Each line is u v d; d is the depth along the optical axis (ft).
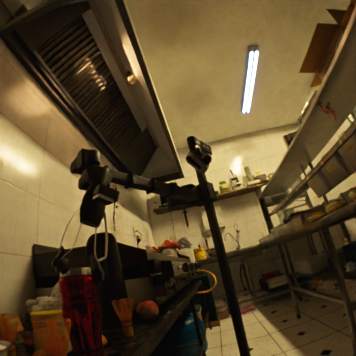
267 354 3.896
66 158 4.850
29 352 1.121
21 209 3.005
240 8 5.801
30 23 3.189
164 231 11.536
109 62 5.603
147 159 10.514
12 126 3.097
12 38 3.087
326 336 3.699
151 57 7.105
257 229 10.927
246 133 13.275
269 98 10.475
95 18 4.380
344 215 2.557
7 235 2.558
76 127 5.671
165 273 3.023
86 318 1.130
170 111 10.094
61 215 4.136
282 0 5.559
